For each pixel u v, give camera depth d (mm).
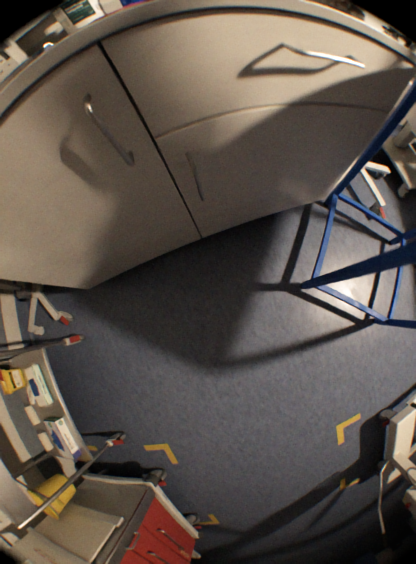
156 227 585
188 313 915
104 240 528
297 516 755
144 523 472
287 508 777
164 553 379
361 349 801
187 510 861
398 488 606
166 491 886
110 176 308
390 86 116
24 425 674
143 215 492
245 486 831
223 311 896
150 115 211
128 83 142
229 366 882
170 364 916
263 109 246
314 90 194
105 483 714
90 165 258
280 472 813
